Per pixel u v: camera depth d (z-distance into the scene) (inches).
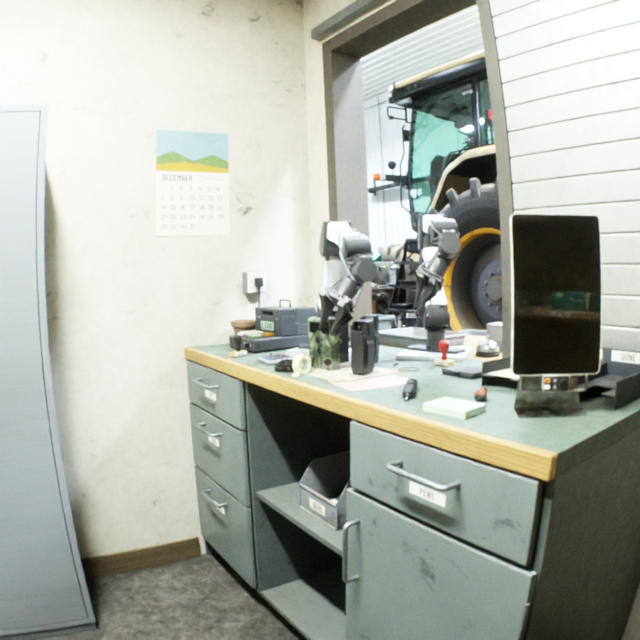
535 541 31.95
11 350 56.57
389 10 71.06
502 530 32.20
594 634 38.31
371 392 49.13
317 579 72.37
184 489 85.75
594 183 46.74
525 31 50.53
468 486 34.95
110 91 74.93
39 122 56.17
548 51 48.53
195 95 82.36
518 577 30.80
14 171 55.16
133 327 80.09
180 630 64.70
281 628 65.94
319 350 62.13
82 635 60.83
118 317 78.75
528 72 51.45
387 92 476.89
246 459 67.93
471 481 34.70
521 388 37.96
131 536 81.05
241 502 69.59
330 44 84.90
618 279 45.59
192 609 70.32
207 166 84.48
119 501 79.90
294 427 70.47
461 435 35.45
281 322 77.77
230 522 73.89
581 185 48.14
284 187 92.17
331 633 58.73
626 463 35.80
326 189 90.16
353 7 75.51
